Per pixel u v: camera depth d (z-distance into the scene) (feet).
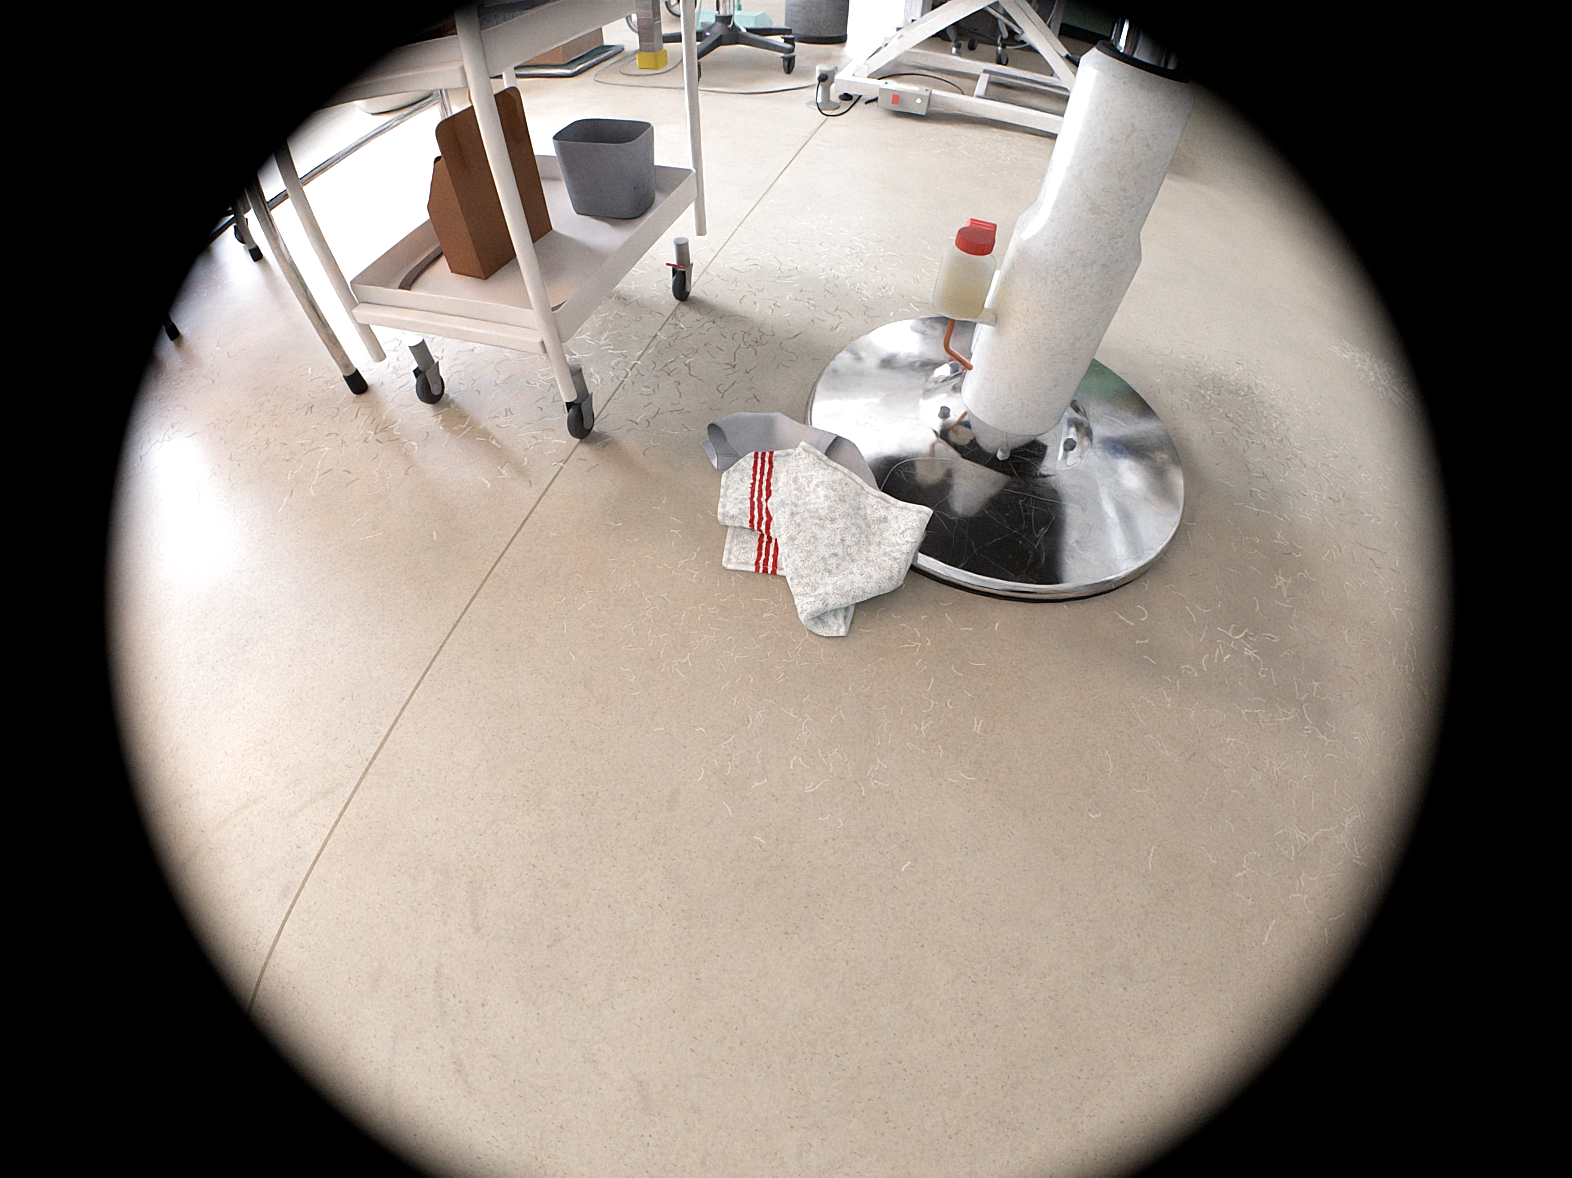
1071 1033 1.530
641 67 1.749
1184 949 1.642
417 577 2.258
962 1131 1.403
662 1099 1.433
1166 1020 1.537
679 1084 1.454
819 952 1.643
